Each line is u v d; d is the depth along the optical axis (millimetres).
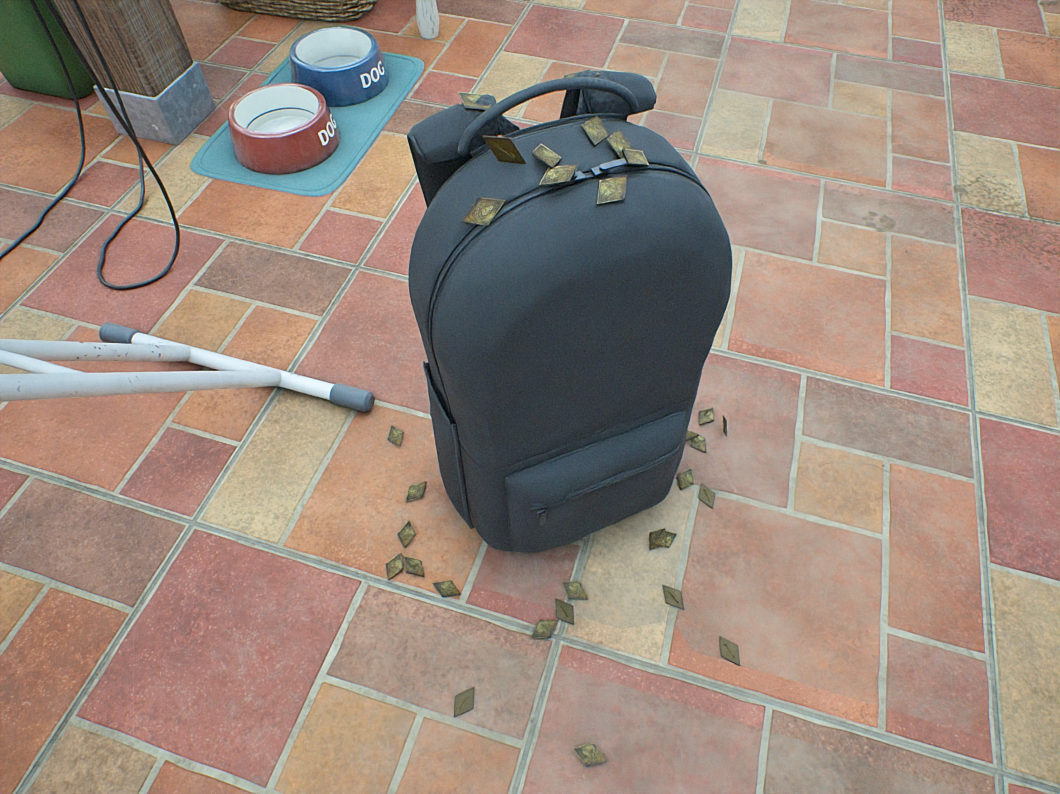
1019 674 720
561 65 1402
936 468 865
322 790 652
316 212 1131
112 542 795
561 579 776
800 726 689
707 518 821
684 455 871
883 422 903
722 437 887
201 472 849
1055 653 733
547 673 719
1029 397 929
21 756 666
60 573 772
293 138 1149
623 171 501
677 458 730
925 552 798
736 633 743
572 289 500
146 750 671
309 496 833
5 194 1152
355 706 696
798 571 784
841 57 1435
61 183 1170
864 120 1303
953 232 1121
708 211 529
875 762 671
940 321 1008
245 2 1498
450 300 504
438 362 558
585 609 756
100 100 1200
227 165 1197
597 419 640
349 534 804
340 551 792
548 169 485
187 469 852
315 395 902
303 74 1273
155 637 733
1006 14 1554
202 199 1148
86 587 764
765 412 910
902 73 1402
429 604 758
